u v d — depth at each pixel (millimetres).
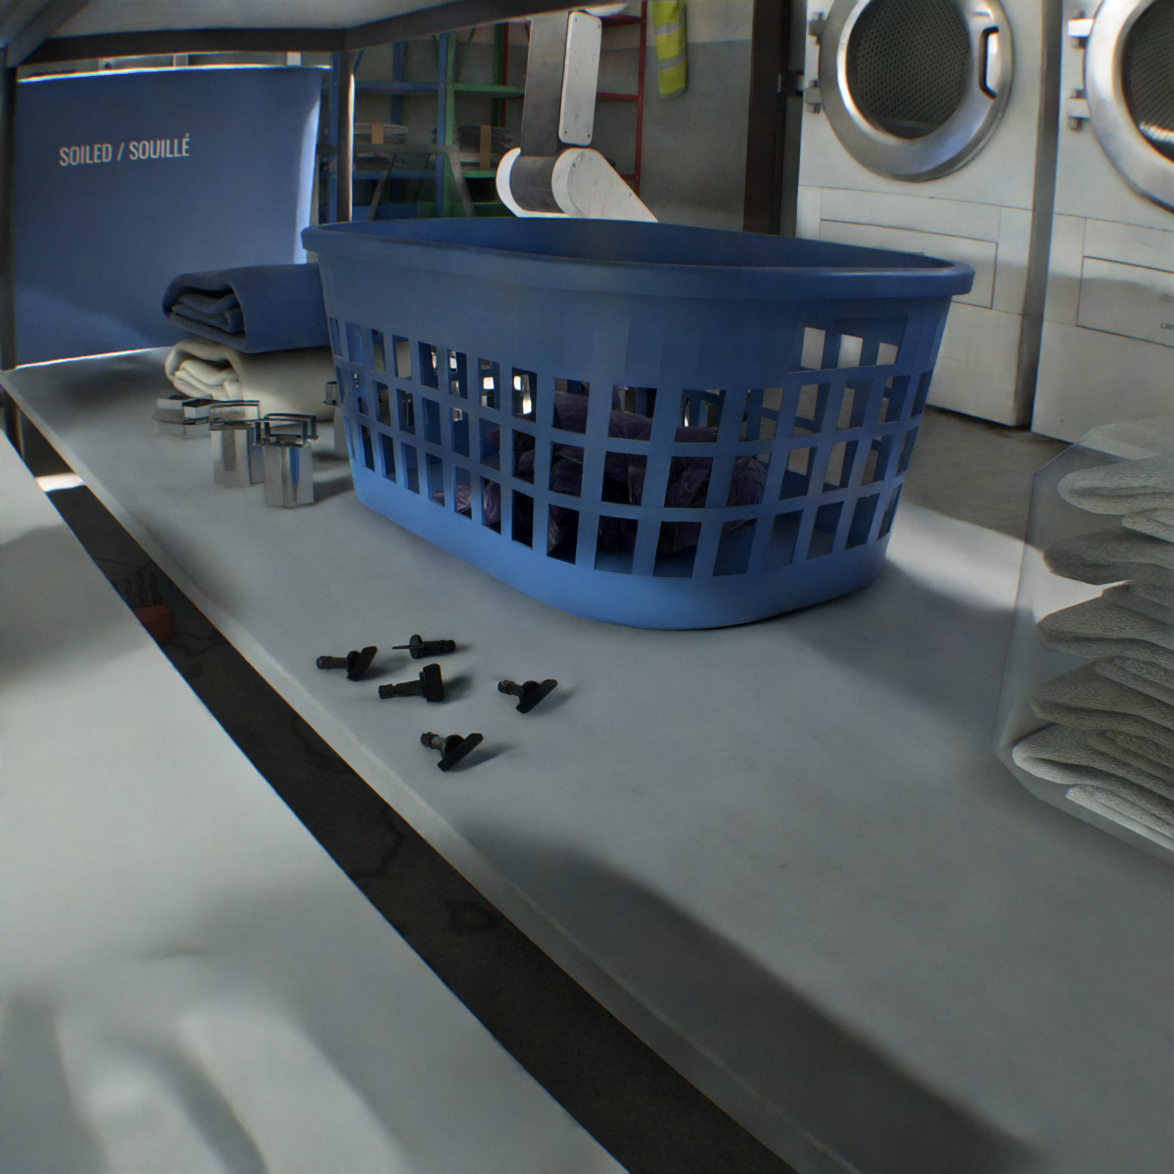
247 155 2203
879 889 583
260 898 553
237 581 965
